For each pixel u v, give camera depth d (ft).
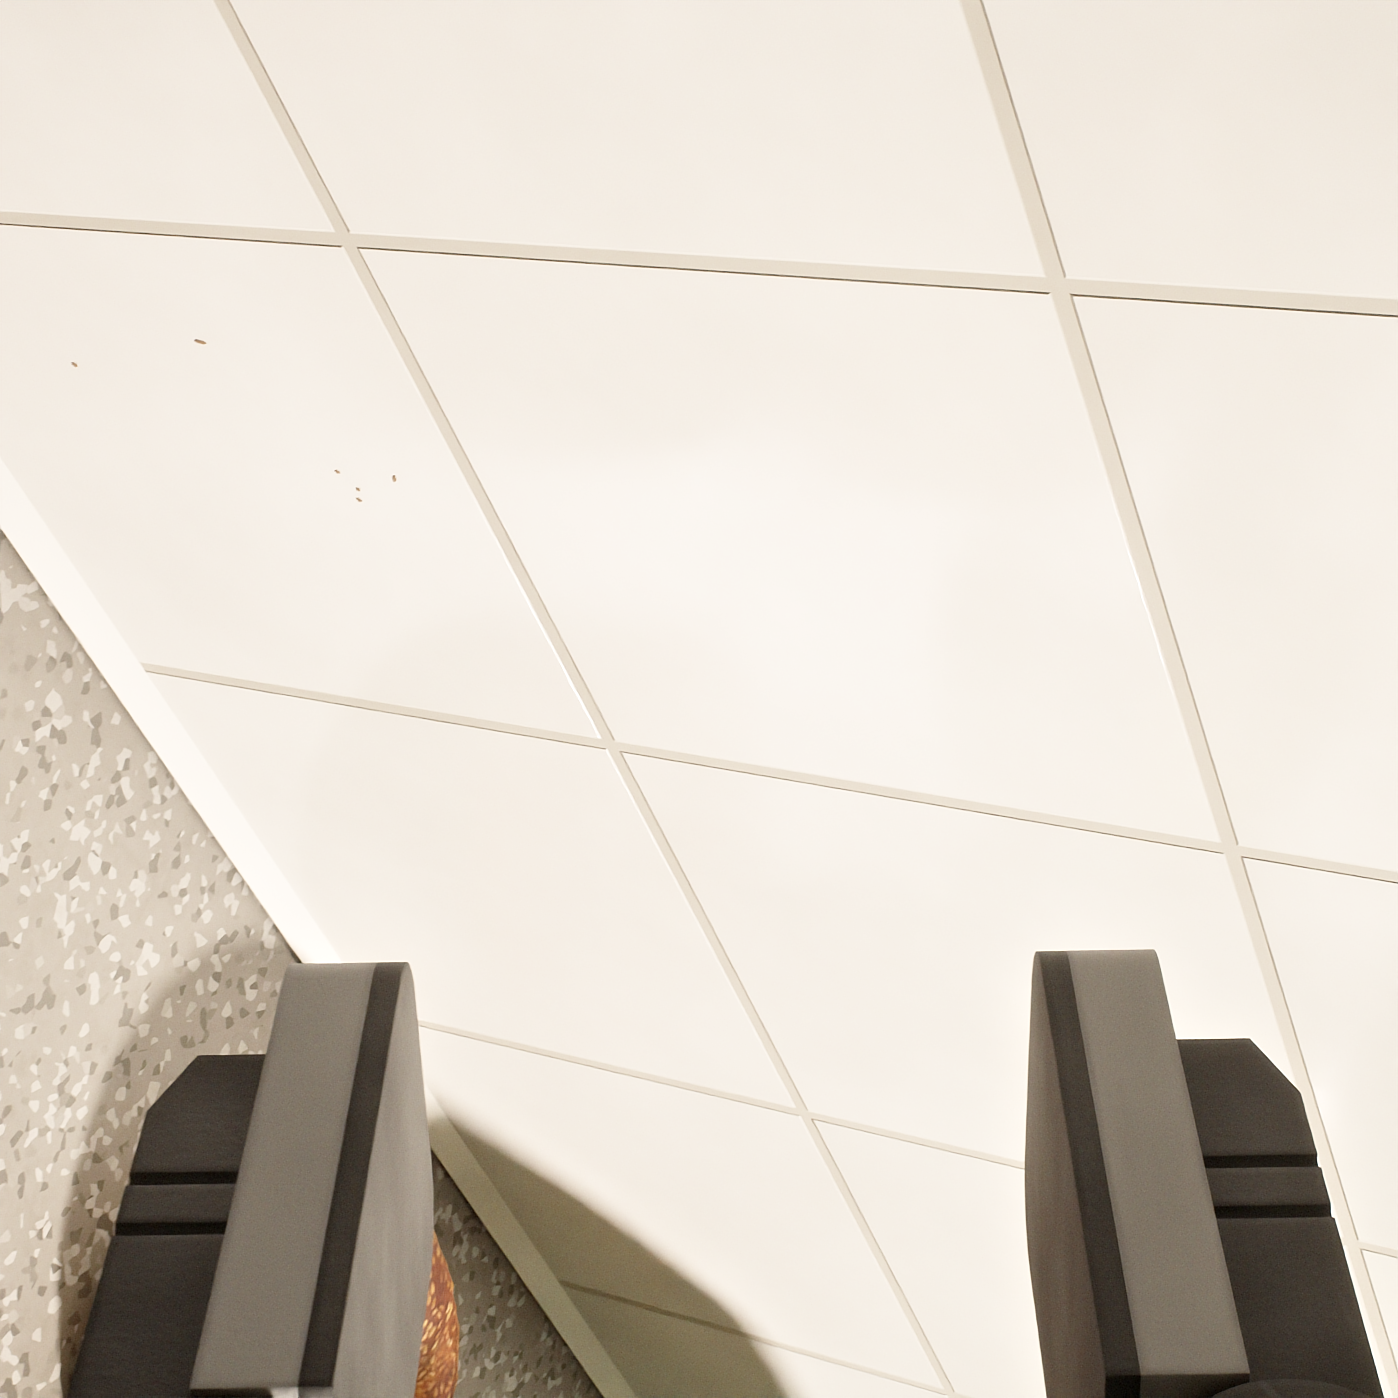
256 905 1.750
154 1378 0.463
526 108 1.105
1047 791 1.307
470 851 1.604
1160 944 1.364
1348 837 1.233
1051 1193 0.520
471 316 1.222
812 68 1.021
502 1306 2.039
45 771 1.581
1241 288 1.012
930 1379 1.897
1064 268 1.043
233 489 1.416
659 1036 1.679
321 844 1.680
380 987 0.531
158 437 1.410
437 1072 1.864
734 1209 1.824
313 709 1.556
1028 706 1.263
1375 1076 1.371
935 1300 1.796
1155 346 1.053
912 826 1.380
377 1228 0.495
